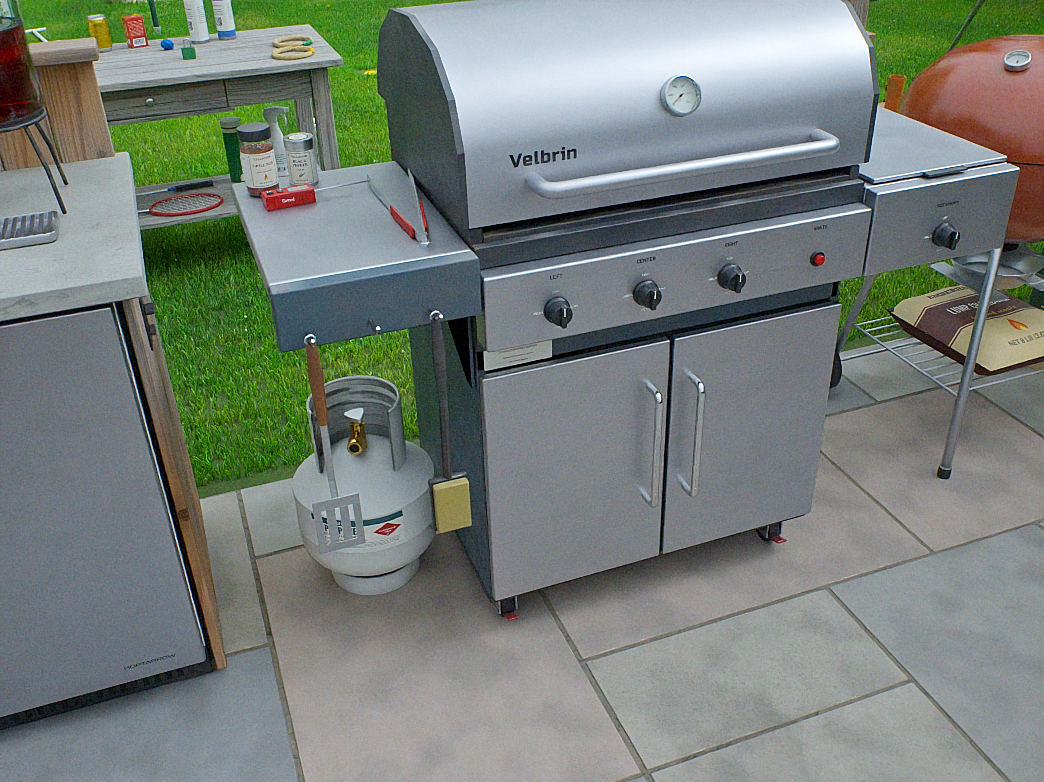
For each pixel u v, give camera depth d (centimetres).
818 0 181.8
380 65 195.1
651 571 230.1
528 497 194.6
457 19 167.9
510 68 160.6
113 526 176.4
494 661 207.8
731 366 196.9
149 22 791.3
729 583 226.0
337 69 641.0
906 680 200.7
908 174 188.9
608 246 173.0
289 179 192.3
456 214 164.7
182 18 806.8
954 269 267.4
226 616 221.4
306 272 157.8
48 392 160.8
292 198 182.1
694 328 195.8
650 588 225.3
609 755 187.0
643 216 173.9
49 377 159.7
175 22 790.8
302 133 190.8
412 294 160.0
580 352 190.7
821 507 248.4
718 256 177.7
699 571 229.7
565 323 168.4
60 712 198.4
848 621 214.7
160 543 181.4
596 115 163.4
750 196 180.7
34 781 185.7
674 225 175.5
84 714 198.9
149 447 172.1
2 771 187.8
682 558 233.7
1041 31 681.6
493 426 183.5
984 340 253.9
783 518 223.9
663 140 168.5
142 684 202.3
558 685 201.8
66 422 164.2
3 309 150.5
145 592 185.2
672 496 208.3
